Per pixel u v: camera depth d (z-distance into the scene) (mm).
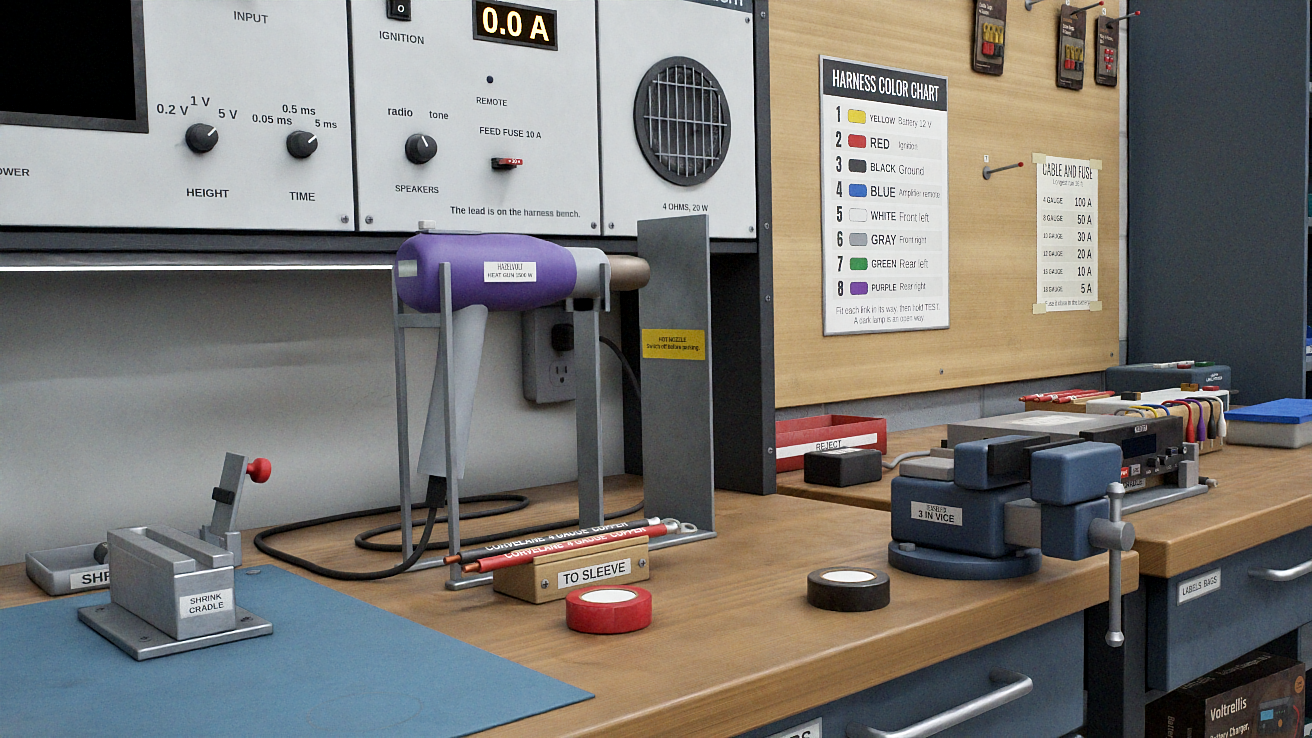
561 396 1398
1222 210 2204
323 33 963
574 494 1357
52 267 869
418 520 1187
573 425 1452
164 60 882
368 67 990
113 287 1098
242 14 919
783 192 1680
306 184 959
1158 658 1121
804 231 1712
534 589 874
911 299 1875
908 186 1859
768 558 1010
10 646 787
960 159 1951
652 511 1162
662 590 910
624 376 1495
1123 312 2359
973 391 2034
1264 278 2154
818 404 1775
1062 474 859
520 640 786
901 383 1871
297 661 743
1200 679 1876
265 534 1142
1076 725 1007
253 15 925
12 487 1049
